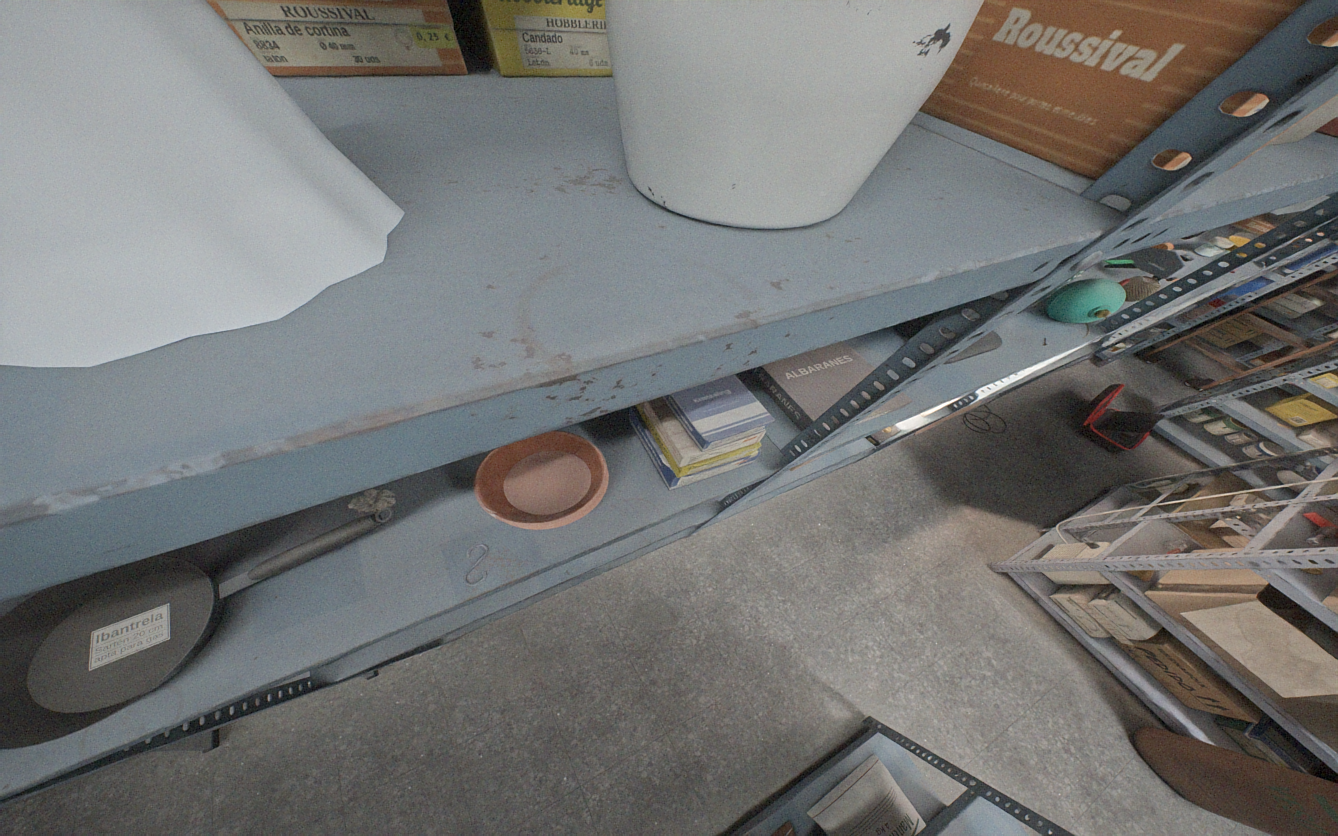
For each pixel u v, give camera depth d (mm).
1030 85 234
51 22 64
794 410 655
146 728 378
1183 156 206
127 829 1042
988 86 249
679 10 96
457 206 146
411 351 101
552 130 199
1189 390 2582
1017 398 2379
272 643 427
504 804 1136
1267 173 275
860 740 1246
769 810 1127
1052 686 1454
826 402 646
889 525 1787
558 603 1466
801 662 1424
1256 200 265
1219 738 1326
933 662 1465
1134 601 1268
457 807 1123
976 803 877
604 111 223
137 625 422
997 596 1638
